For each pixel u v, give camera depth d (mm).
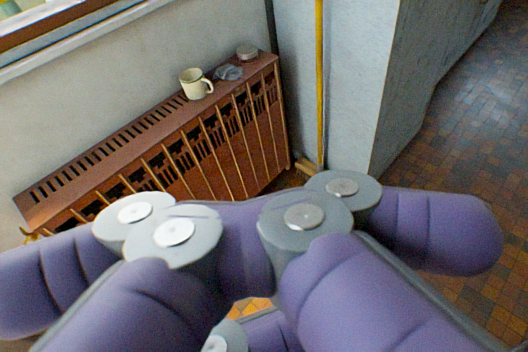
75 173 868
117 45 792
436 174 1532
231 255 62
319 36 955
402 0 791
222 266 62
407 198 70
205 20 945
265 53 1074
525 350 840
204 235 63
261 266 62
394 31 846
